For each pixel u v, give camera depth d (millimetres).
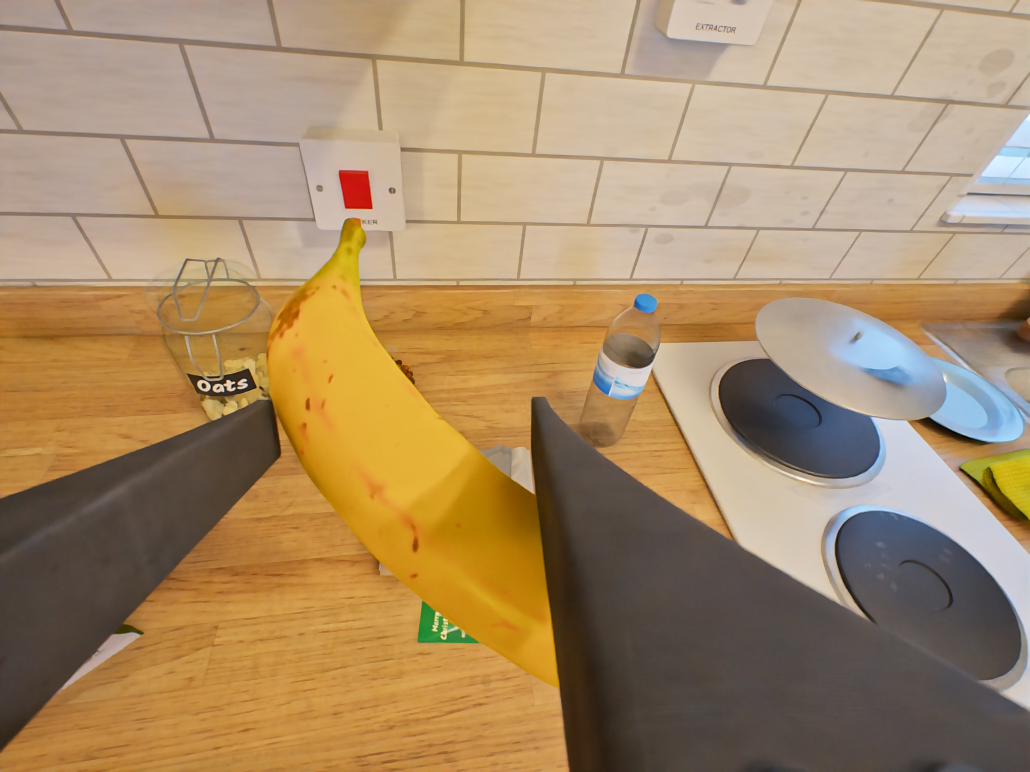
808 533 446
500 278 586
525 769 311
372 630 359
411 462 100
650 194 535
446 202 506
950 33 460
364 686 334
